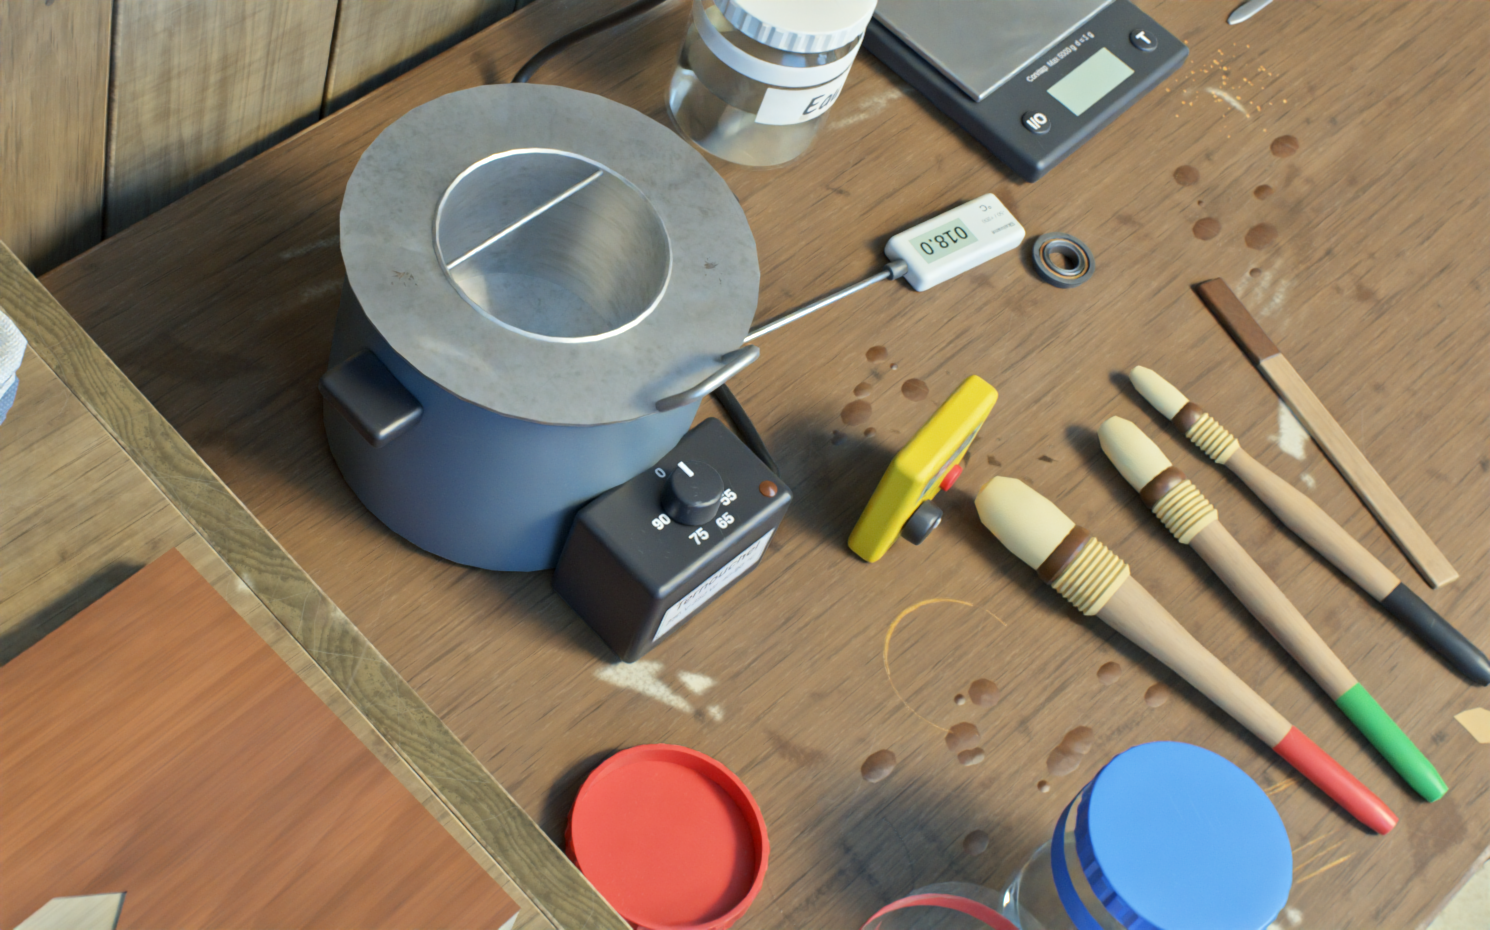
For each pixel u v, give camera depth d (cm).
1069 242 123.6
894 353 117.8
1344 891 105.0
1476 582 116.6
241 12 110.9
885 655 107.5
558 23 126.4
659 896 98.3
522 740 101.4
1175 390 117.9
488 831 76.8
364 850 73.7
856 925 99.5
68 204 112.0
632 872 98.6
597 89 124.2
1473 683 113.0
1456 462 120.9
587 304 109.1
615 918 76.0
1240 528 115.7
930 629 108.7
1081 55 129.7
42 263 114.1
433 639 103.4
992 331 119.9
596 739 102.1
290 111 121.0
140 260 112.1
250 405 108.6
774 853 100.6
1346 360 123.5
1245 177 129.8
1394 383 123.2
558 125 103.3
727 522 101.5
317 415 109.0
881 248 121.6
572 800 100.2
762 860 98.8
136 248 112.4
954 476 110.5
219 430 107.5
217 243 113.5
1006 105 126.3
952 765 104.8
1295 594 114.0
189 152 116.6
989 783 104.7
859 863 101.2
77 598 78.8
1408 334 125.4
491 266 108.5
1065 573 108.9
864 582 109.5
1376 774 108.9
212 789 73.9
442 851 74.2
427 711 78.9
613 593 101.3
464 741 100.8
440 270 97.4
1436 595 115.6
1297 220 128.7
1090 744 106.8
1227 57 135.2
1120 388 119.3
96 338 109.0
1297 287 125.8
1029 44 128.2
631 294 105.4
